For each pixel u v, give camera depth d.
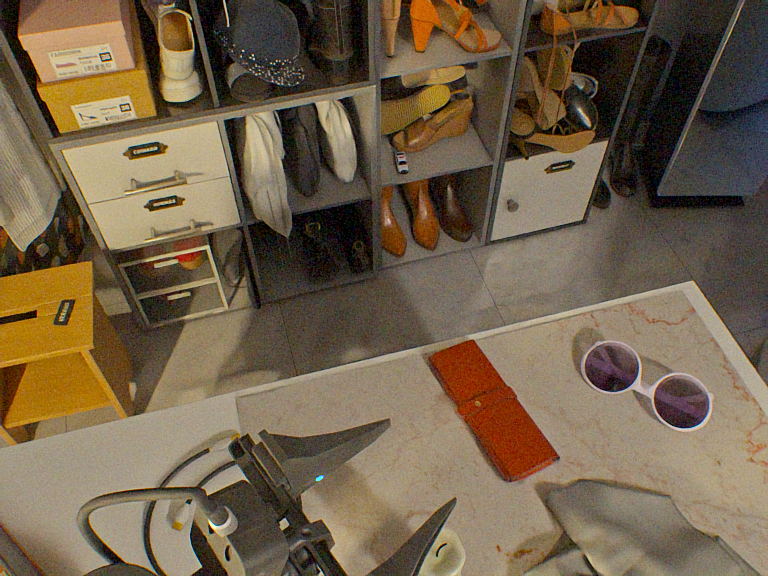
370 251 2.060
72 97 1.391
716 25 1.872
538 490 0.718
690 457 0.739
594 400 0.780
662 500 0.701
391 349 1.973
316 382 0.794
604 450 0.744
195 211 1.702
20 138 1.599
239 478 0.728
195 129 1.518
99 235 1.672
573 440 0.751
